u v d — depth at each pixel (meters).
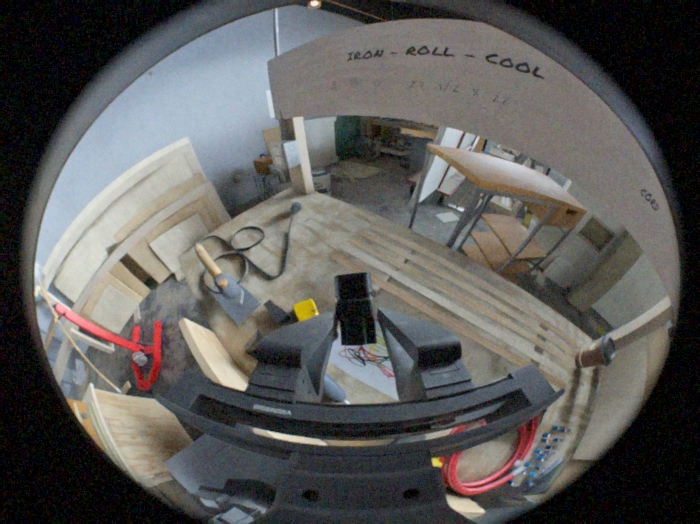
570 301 1.040
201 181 1.253
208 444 0.154
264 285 0.416
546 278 1.296
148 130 0.655
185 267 0.455
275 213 0.612
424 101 0.212
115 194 0.588
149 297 1.203
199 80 0.646
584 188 0.122
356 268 0.399
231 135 1.464
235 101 1.162
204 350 0.227
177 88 0.545
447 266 0.398
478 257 1.420
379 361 0.303
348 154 3.130
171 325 1.047
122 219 0.854
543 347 0.238
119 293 0.856
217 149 1.456
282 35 0.642
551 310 0.327
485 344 0.272
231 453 0.154
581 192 0.657
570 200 0.526
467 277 0.376
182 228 1.297
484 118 0.176
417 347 0.063
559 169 0.143
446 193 1.801
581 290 0.909
